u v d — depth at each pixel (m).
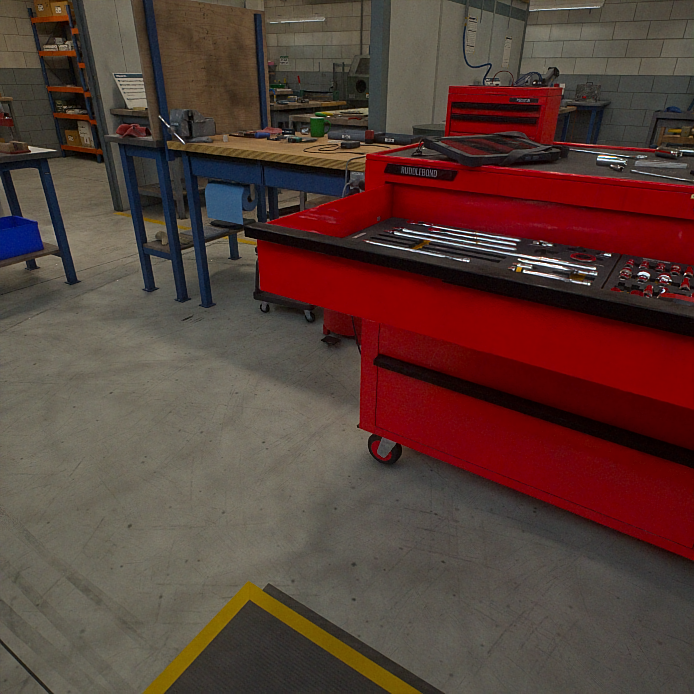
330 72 9.126
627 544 1.511
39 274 3.447
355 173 2.085
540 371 1.287
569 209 1.123
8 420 2.014
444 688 1.152
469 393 1.391
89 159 7.878
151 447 1.878
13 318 2.836
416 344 1.461
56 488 1.690
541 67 7.346
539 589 1.376
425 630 1.272
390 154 1.368
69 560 1.442
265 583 1.384
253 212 5.023
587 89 6.863
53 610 1.309
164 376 2.315
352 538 1.521
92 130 7.376
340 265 0.883
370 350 1.562
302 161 2.197
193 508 1.619
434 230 1.238
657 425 1.182
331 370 2.376
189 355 2.488
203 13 2.631
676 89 6.628
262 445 1.895
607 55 6.880
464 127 1.495
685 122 4.923
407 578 1.402
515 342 0.762
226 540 1.509
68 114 7.527
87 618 1.291
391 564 1.442
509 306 0.745
